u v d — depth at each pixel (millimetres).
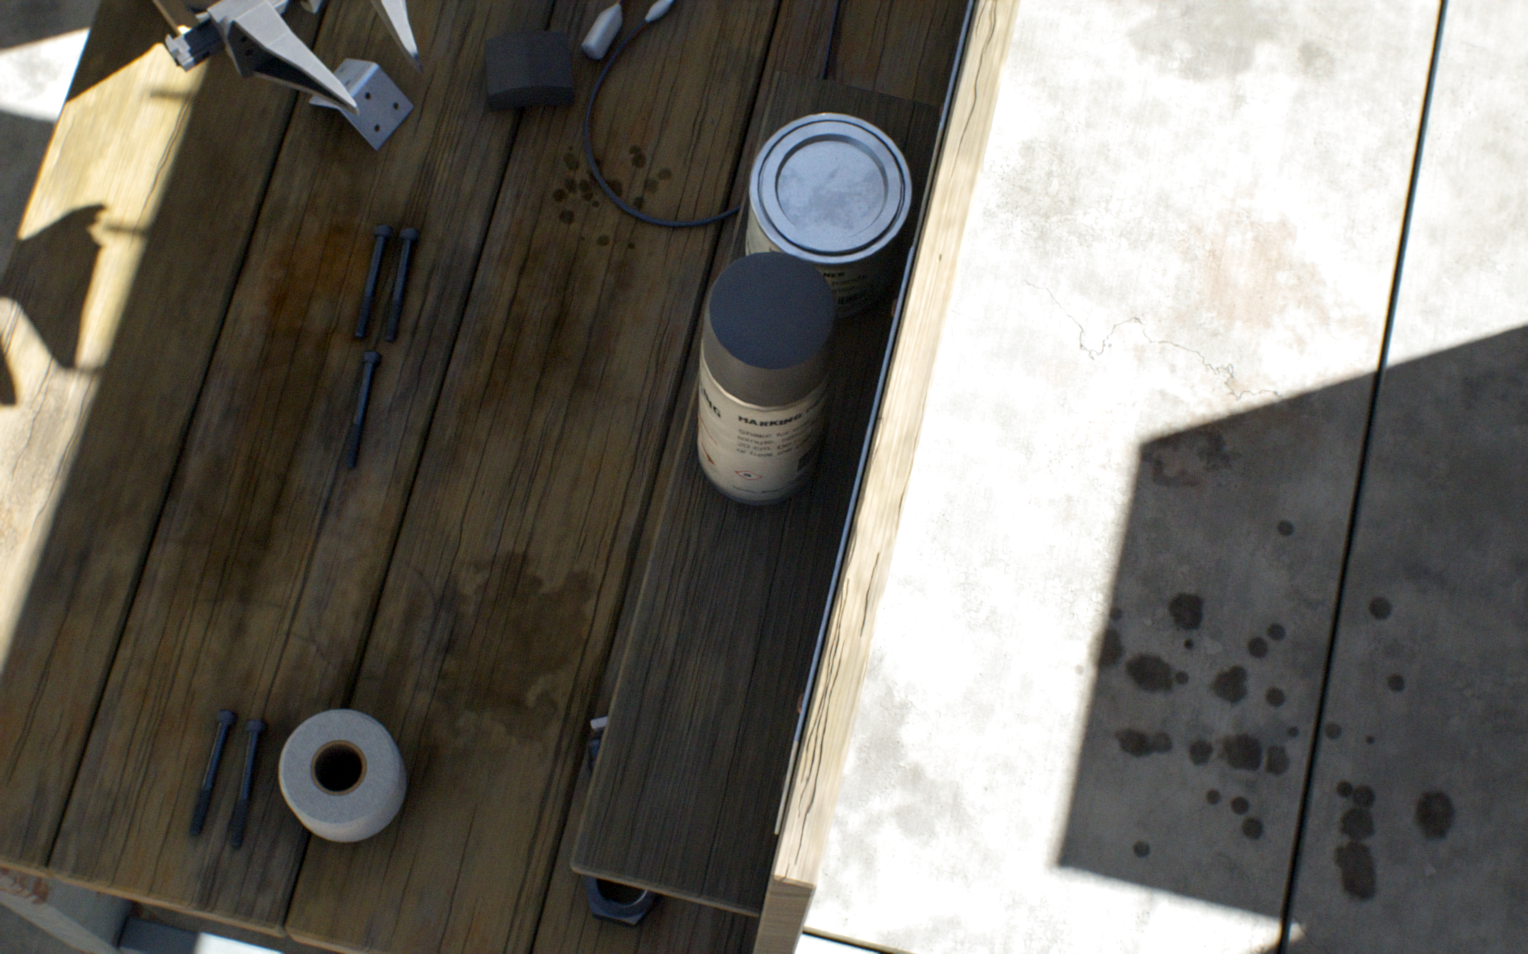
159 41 1745
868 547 1001
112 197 1709
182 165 1717
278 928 1568
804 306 1200
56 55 2677
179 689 1606
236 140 1724
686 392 1676
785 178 1354
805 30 1760
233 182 1714
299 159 1721
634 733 1338
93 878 1569
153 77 1737
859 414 1396
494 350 1682
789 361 1192
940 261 1039
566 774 1596
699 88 1745
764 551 1371
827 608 1008
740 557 1369
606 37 1740
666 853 1319
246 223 1705
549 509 1649
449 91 1739
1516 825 2464
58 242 1698
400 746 1599
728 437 1290
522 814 1588
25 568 1628
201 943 2164
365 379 1663
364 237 1704
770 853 1320
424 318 1688
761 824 1325
